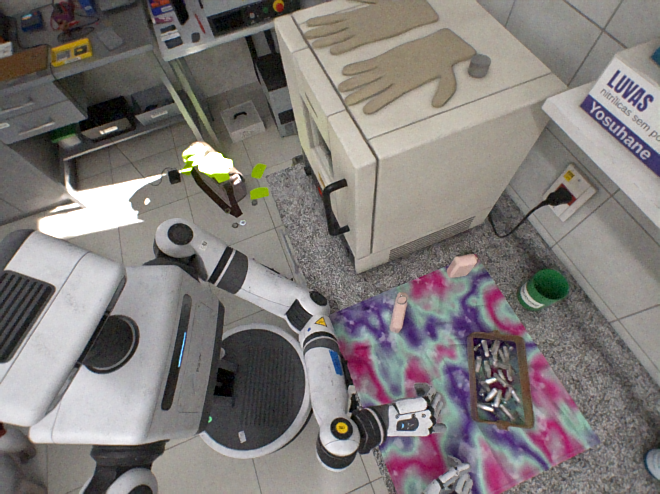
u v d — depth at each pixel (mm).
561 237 800
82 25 1642
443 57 600
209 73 2359
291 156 2290
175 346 591
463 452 732
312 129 827
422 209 724
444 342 834
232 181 1988
